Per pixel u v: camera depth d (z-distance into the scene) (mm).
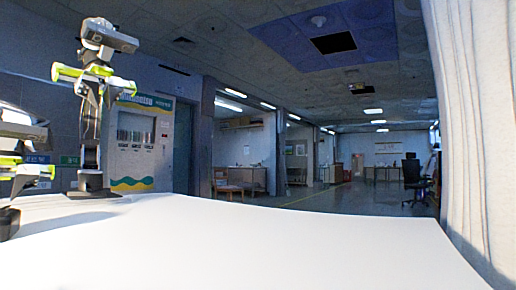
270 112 7083
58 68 332
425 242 337
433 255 281
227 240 421
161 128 2717
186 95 3998
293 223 554
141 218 539
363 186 9039
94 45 400
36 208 495
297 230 492
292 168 9551
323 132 11514
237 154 7821
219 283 251
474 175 430
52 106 2142
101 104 671
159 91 3497
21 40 1939
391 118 7616
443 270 236
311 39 2961
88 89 376
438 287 203
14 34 1909
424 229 410
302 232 475
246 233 471
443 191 676
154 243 372
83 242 320
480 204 416
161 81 3543
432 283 211
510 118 309
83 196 618
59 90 2201
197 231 471
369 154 11545
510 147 307
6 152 403
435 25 632
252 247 386
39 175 435
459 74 466
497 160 320
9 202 538
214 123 8510
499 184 316
